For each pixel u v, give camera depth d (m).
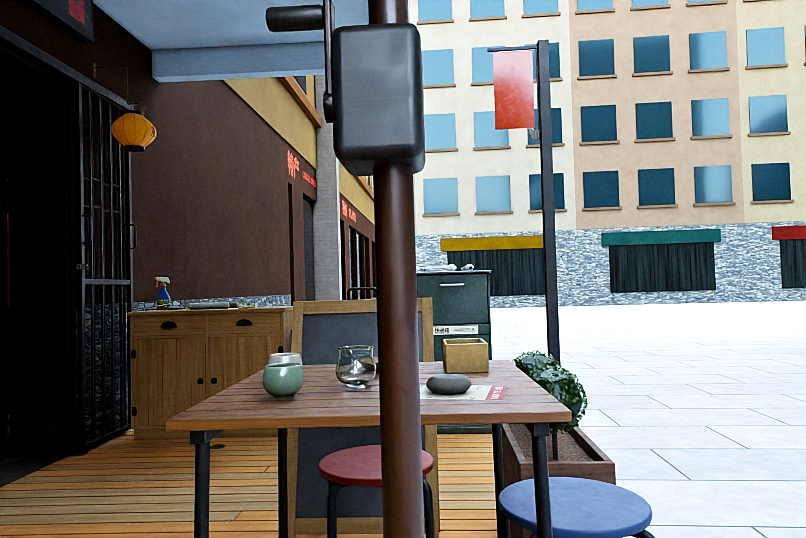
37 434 3.363
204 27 4.126
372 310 1.933
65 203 3.397
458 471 2.833
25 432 3.368
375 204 0.534
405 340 0.519
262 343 3.611
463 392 0.975
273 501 2.513
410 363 0.521
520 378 1.111
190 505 2.497
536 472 0.847
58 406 3.360
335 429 1.844
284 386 0.955
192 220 5.126
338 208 10.552
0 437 3.326
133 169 4.164
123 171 3.949
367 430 1.836
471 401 0.903
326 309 1.946
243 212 6.476
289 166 8.566
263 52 4.437
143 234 4.272
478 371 1.199
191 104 5.194
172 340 3.649
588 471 1.551
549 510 0.843
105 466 3.118
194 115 5.249
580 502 1.195
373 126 0.499
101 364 3.703
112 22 3.973
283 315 3.610
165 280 3.957
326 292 10.399
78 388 3.377
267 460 3.124
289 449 1.830
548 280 2.190
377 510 1.770
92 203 3.607
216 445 3.423
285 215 8.263
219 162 5.810
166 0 3.743
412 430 0.519
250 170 6.770
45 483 2.875
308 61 4.412
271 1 3.782
